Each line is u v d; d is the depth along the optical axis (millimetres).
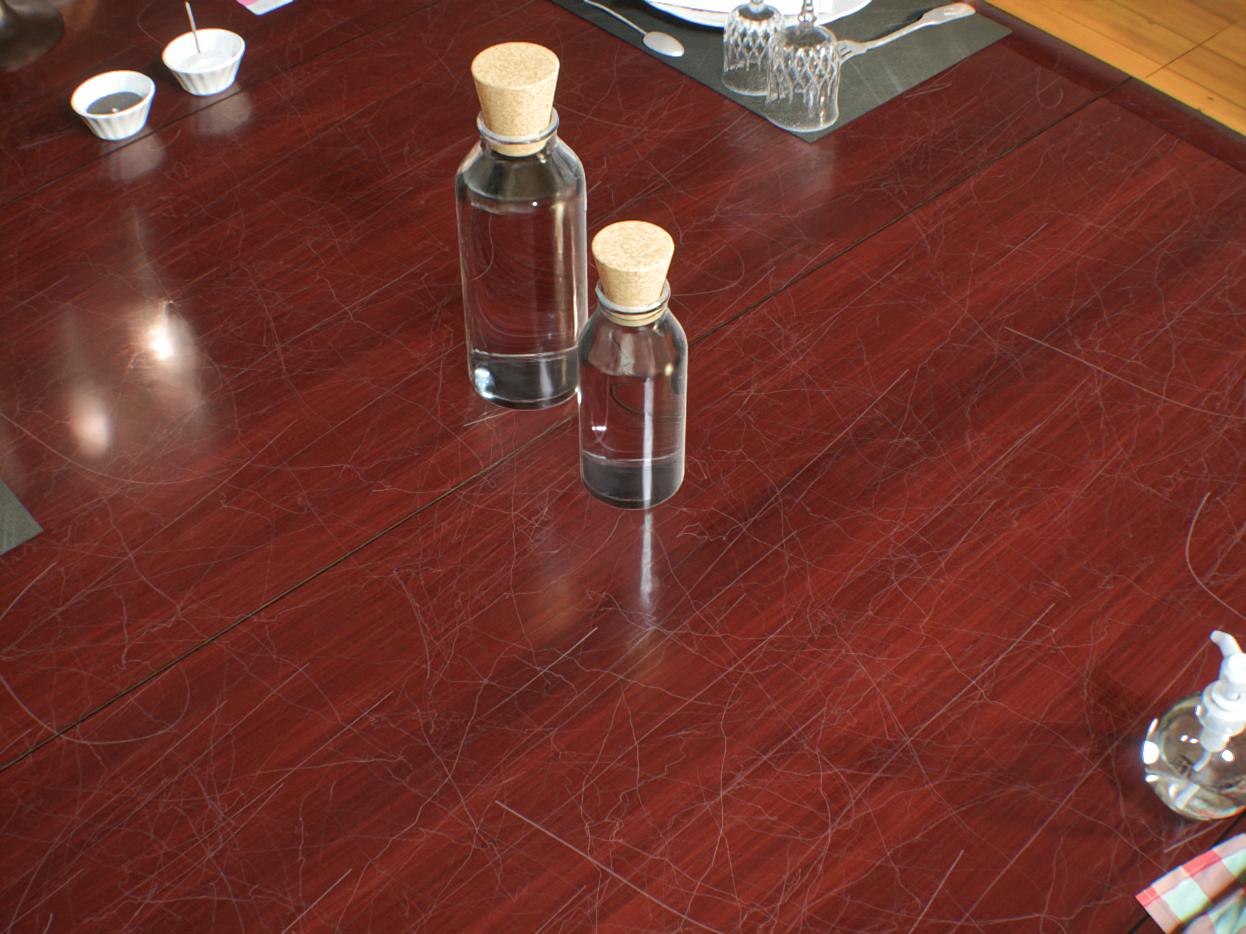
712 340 1382
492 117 1177
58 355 1372
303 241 1475
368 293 1425
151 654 1153
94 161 1569
